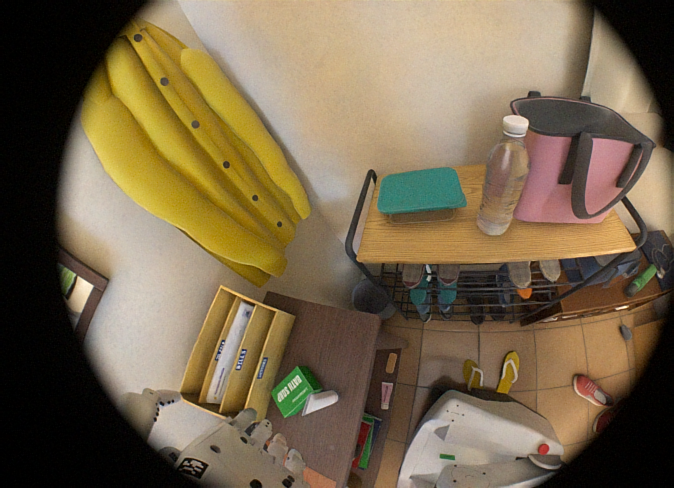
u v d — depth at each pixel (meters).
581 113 0.186
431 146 0.440
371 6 0.211
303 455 0.180
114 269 0.150
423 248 0.328
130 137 0.144
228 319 0.298
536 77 0.229
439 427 0.396
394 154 0.486
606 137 0.112
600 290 0.363
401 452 0.515
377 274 1.233
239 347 0.278
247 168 0.412
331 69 0.326
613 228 0.184
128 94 0.121
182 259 0.286
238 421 0.074
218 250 0.305
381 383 0.662
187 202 0.248
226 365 0.258
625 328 0.366
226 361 0.261
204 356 0.249
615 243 0.170
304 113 0.427
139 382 0.129
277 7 0.212
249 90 0.378
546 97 0.203
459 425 0.361
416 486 0.253
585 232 0.212
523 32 0.174
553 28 0.140
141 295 0.191
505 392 0.550
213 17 0.204
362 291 1.028
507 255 0.259
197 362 0.231
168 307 0.239
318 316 0.378
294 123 0.455
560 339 0.582
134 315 0.169
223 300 0.324
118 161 0.133
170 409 0.157
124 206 0.175
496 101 0.302
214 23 0.217
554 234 0.241
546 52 0.182
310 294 0.701
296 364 0.314
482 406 0.401
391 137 0.445
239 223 0.377
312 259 0.734
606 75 0.123
